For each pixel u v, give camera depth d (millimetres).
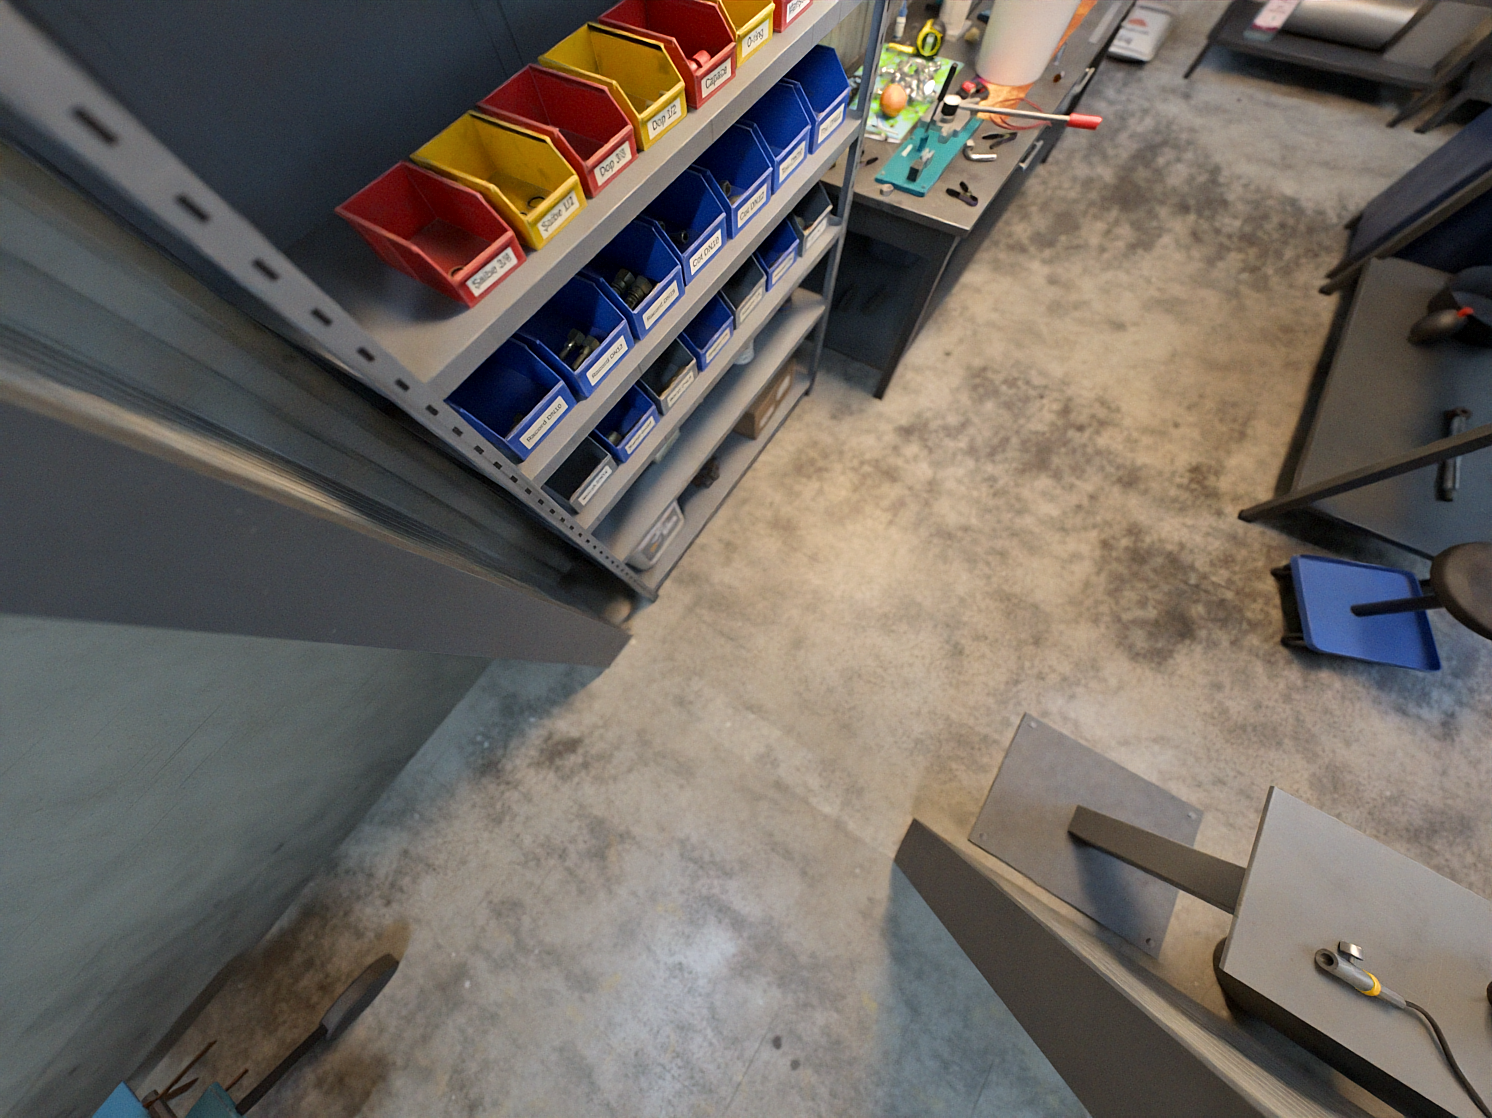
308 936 1496
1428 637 1553
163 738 880
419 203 597
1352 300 2191
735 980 1405
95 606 378
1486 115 1879
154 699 828
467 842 1569
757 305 1250
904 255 2073
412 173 564
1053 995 756
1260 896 791
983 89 1445
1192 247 2355
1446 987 739
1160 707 1614
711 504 1853
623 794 1598
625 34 635
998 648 1710
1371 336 1881
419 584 674
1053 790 1533
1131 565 1795
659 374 1179
